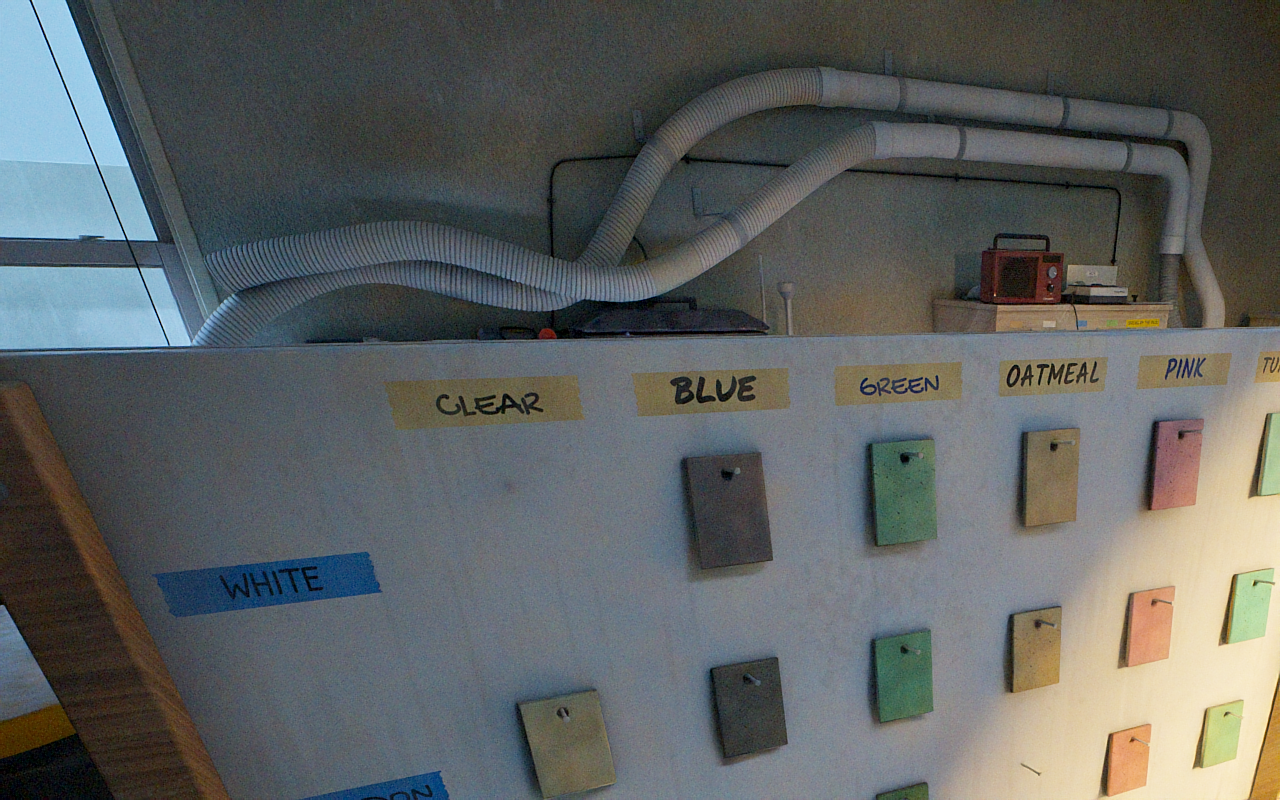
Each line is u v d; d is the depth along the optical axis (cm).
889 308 296.9
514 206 236.4
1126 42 292.9
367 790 55.5
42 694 97.8
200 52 197.0
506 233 238.3
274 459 45.5
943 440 63.2
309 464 46.3
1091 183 310.0
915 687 71.2
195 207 208.0
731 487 56.7
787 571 62.2
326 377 45.0
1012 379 63.5
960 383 61.7
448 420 48.3
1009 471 67.1
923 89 261.3
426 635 52.9
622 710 61.2
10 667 103.8
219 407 43.5
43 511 39.5
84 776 95.6
